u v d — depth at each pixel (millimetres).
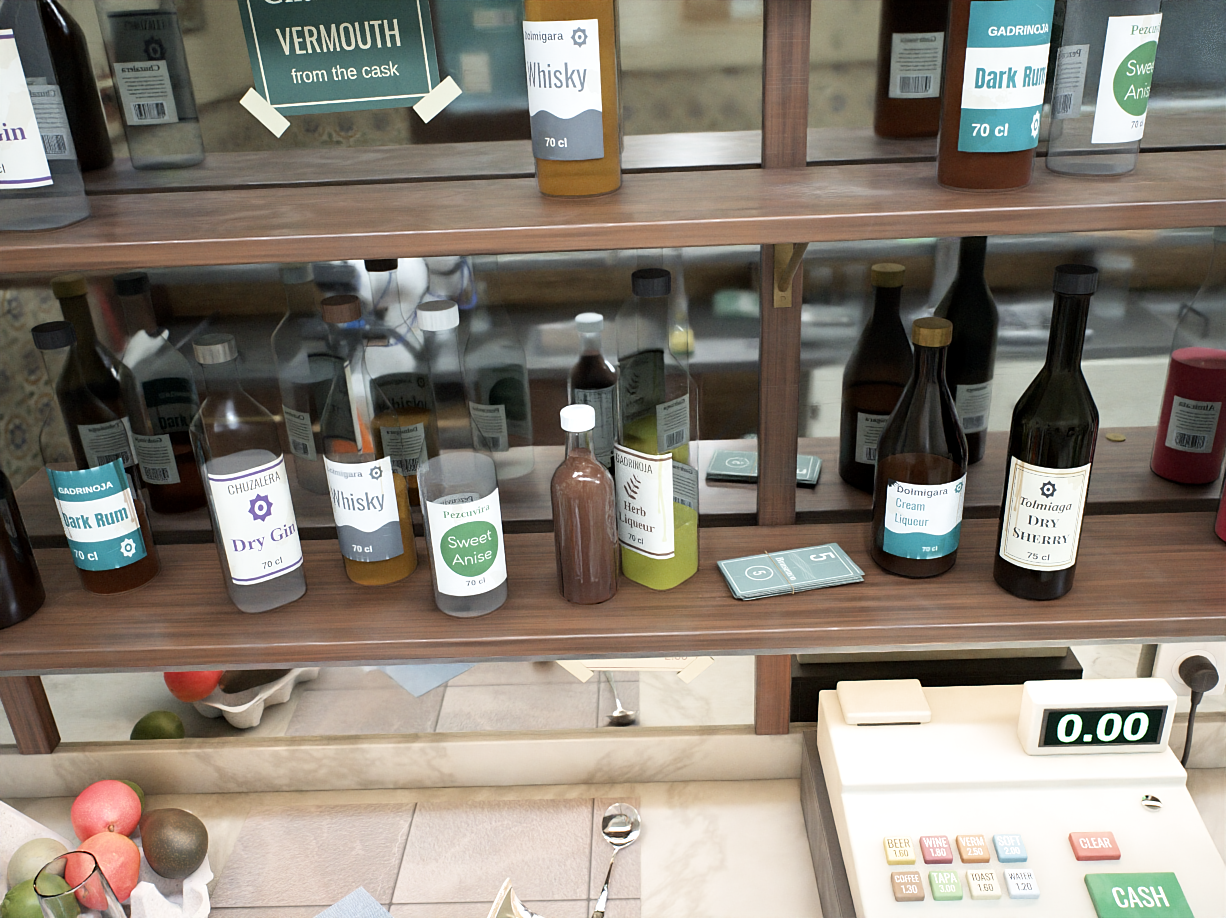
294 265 1067
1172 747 1301
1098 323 1085
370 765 1325
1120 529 1131
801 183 936
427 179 1030
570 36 854
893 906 965
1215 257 1054
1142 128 896
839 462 1154
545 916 1153
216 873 1229
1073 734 1063
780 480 1149
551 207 890
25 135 848
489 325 1092
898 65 981
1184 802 1038
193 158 1023
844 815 1048
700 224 830
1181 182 876
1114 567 1064
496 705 1299
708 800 1302
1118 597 1016
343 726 1315
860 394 1120
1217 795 1274
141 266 850
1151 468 1154
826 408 1127
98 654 1011
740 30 970
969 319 1084
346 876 1215
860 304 1079
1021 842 1002
